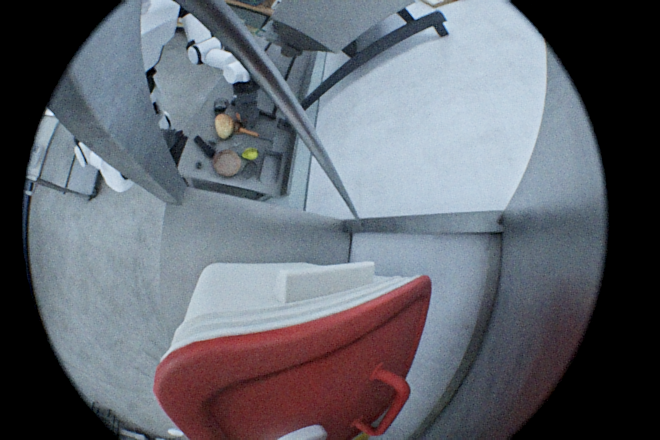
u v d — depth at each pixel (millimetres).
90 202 512
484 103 171
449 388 135
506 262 114
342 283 141
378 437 177
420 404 169
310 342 62
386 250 374
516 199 80
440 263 262
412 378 222
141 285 856
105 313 499
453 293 225
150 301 888
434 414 119
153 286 935
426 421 119
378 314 93
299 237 361
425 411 148
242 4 597
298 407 59
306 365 65
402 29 234
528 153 108
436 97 274
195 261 234
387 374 97
